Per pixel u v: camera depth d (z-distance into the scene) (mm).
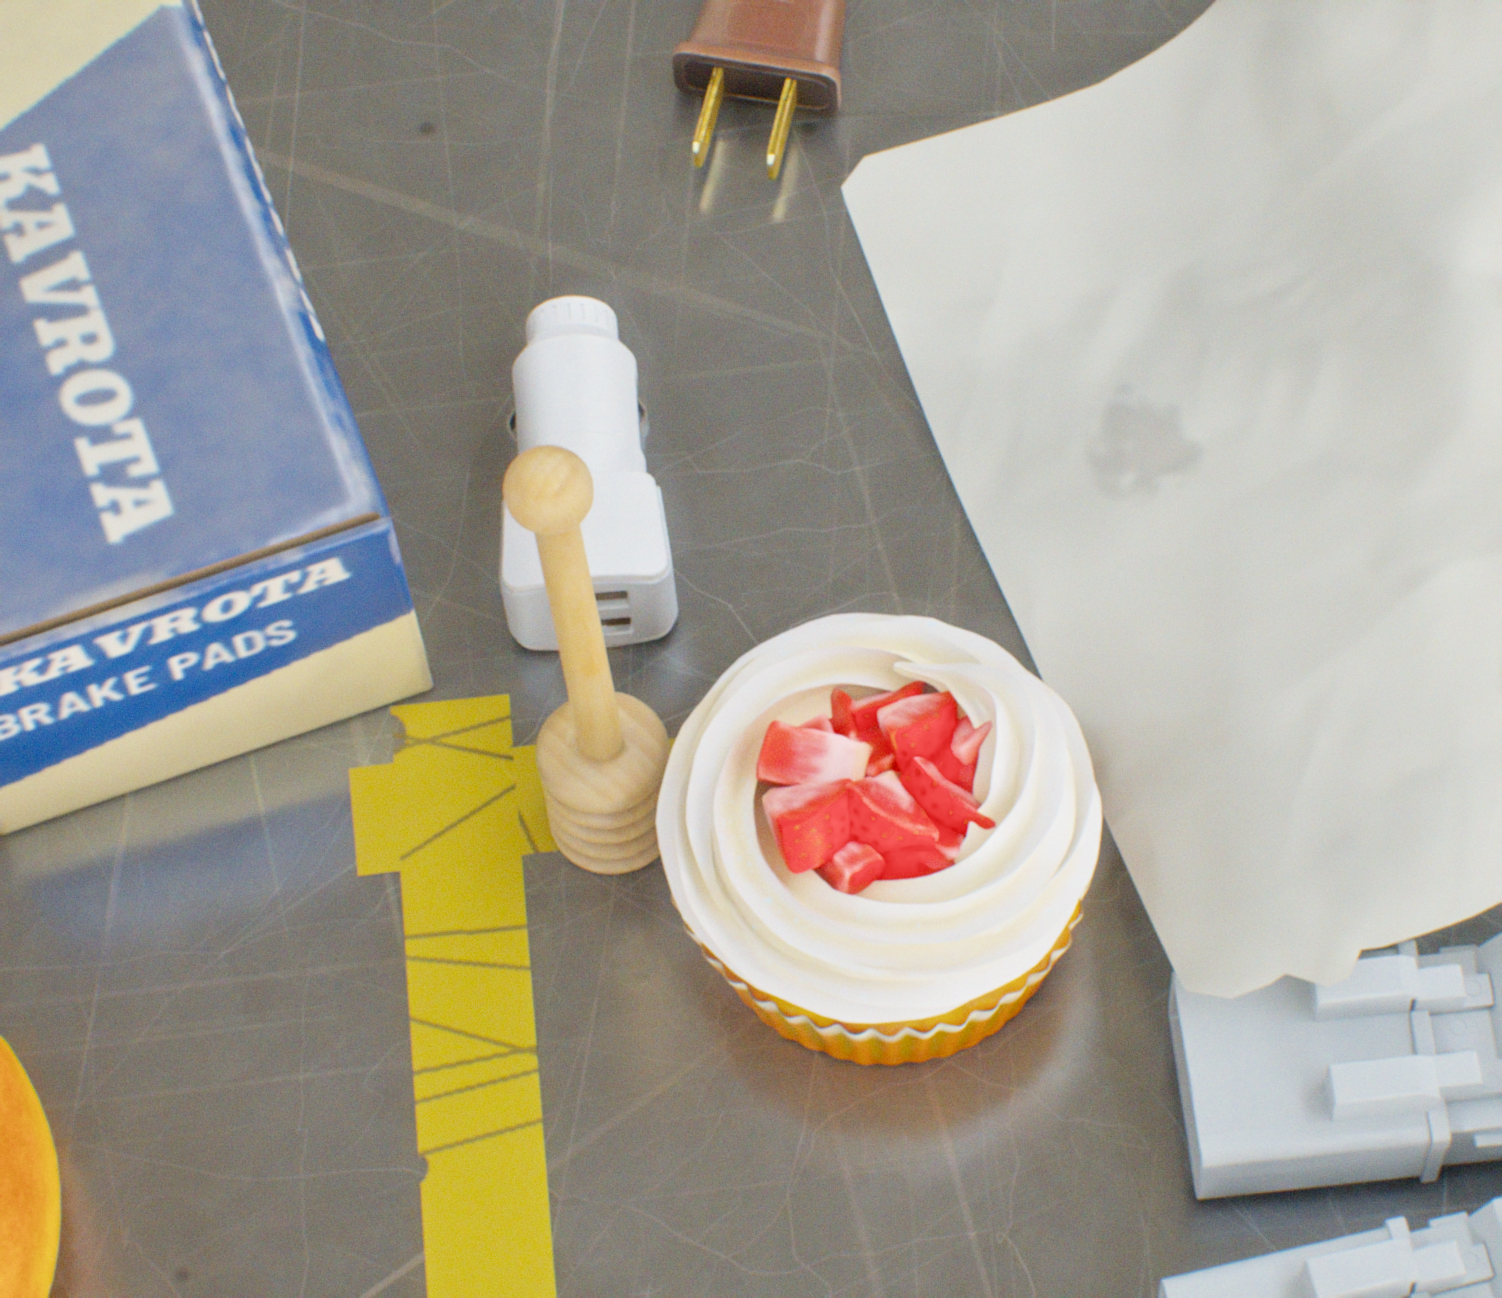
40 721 652
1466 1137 630
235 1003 663
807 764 624
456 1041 658
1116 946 661
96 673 645
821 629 641
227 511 641
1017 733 622
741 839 625
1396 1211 639
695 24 733
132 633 639
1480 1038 633
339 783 680
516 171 732
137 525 641
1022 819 620
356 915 669
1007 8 744
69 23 683
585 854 664
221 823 677
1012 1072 652
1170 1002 648
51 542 640
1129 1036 654
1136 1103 649
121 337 656
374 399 712
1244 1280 616
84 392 652
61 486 644
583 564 598
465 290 722
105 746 665
